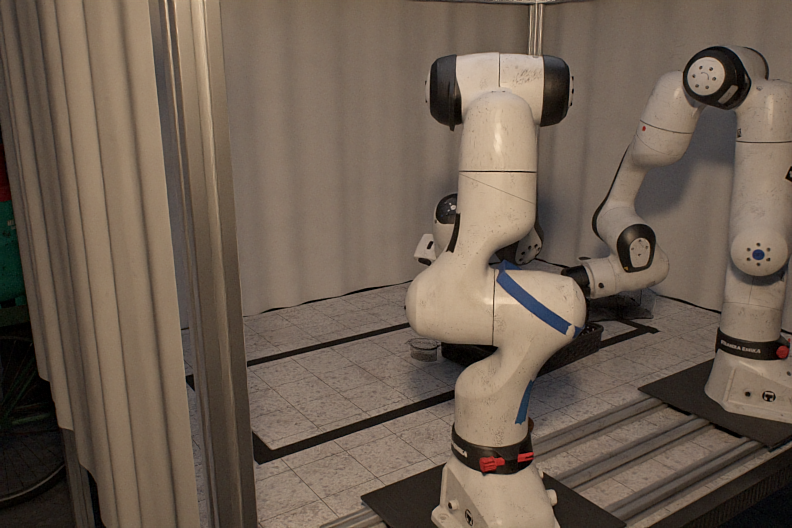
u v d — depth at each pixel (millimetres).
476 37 2368
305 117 2094
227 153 617
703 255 2099
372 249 2331
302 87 2069
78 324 1066
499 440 1023
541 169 2596
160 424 775
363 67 2170
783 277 1409
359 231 2291
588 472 1222
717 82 1294
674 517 1152
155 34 1806
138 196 697
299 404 1549
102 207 859
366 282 2352
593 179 2391
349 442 1389
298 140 2096
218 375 657
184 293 1993
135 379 812
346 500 1204
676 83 1409
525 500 1002
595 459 1261
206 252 626
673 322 2007
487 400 1008
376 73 2191
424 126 2346
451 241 1003
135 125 646
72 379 1269
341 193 2208
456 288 978
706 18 1981
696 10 1997
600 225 1637
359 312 2123
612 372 1688
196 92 591
